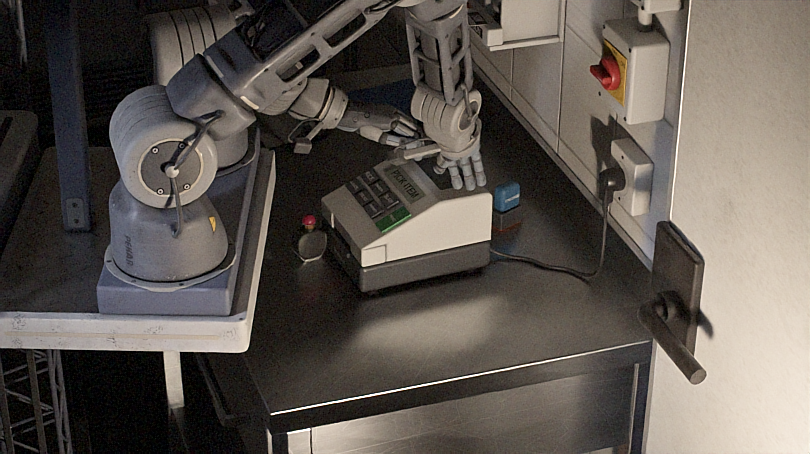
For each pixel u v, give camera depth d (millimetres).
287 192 2806
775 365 1988
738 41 1947
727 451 2146
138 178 1984
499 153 2929
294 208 2761
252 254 2190
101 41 4617
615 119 2540
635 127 2477
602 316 2496
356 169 2875
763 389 2026
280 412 2293
